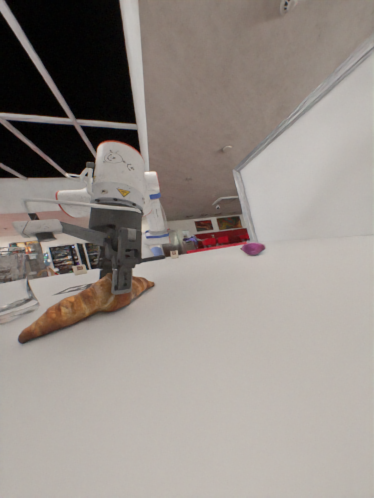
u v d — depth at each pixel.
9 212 3.357
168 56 0.998
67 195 0.284
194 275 0.306
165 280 0.298
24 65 1.543
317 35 1.000
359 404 0.053
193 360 0.084
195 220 7.779
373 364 0.067
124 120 2.348
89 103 2.014
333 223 0.682
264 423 0.051
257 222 1.136
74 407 0.067
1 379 0.090
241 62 1.092
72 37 1.398
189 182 3.081
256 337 0.095
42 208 3.530
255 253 0.466
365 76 0.498
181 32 0.894
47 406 0.069
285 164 0.825
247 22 0.892
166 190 3.334
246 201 1.184
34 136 2.402
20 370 0.096
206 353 0.087
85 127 2.372
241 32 0.932
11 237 5.561
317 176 0.696
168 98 1.279
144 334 0.117
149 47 0.940
